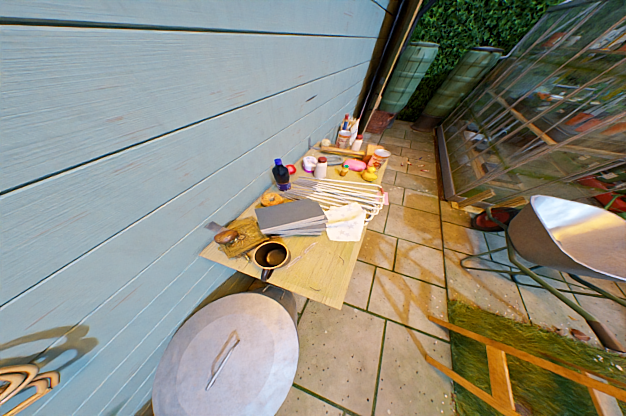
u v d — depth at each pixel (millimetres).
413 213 1515
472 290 1071
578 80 2055
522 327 923
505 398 567
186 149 254
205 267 463
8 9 106
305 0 326
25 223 152
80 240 193
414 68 1997
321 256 399
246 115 331
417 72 2036
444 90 2269
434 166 2101
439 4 1890
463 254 1249
